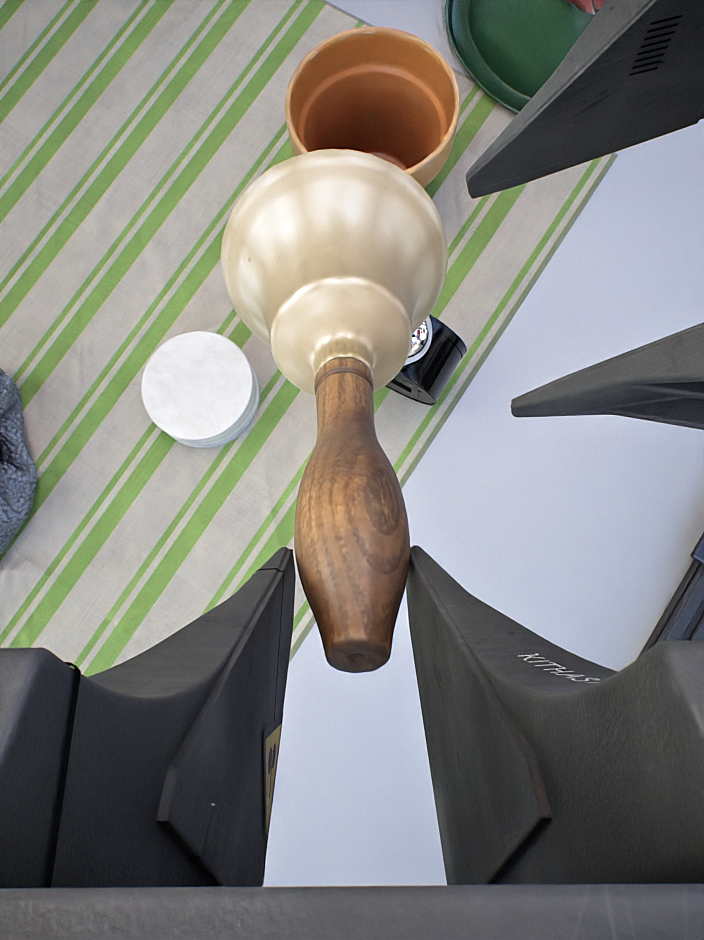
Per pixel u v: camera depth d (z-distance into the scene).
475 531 0.586
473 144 0.652
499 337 0.616
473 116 0.658
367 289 0.187
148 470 0.609
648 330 0.611
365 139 0.630
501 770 0.070
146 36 0.693
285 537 0.592
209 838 0.073
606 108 0.182
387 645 0.121
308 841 0.547
